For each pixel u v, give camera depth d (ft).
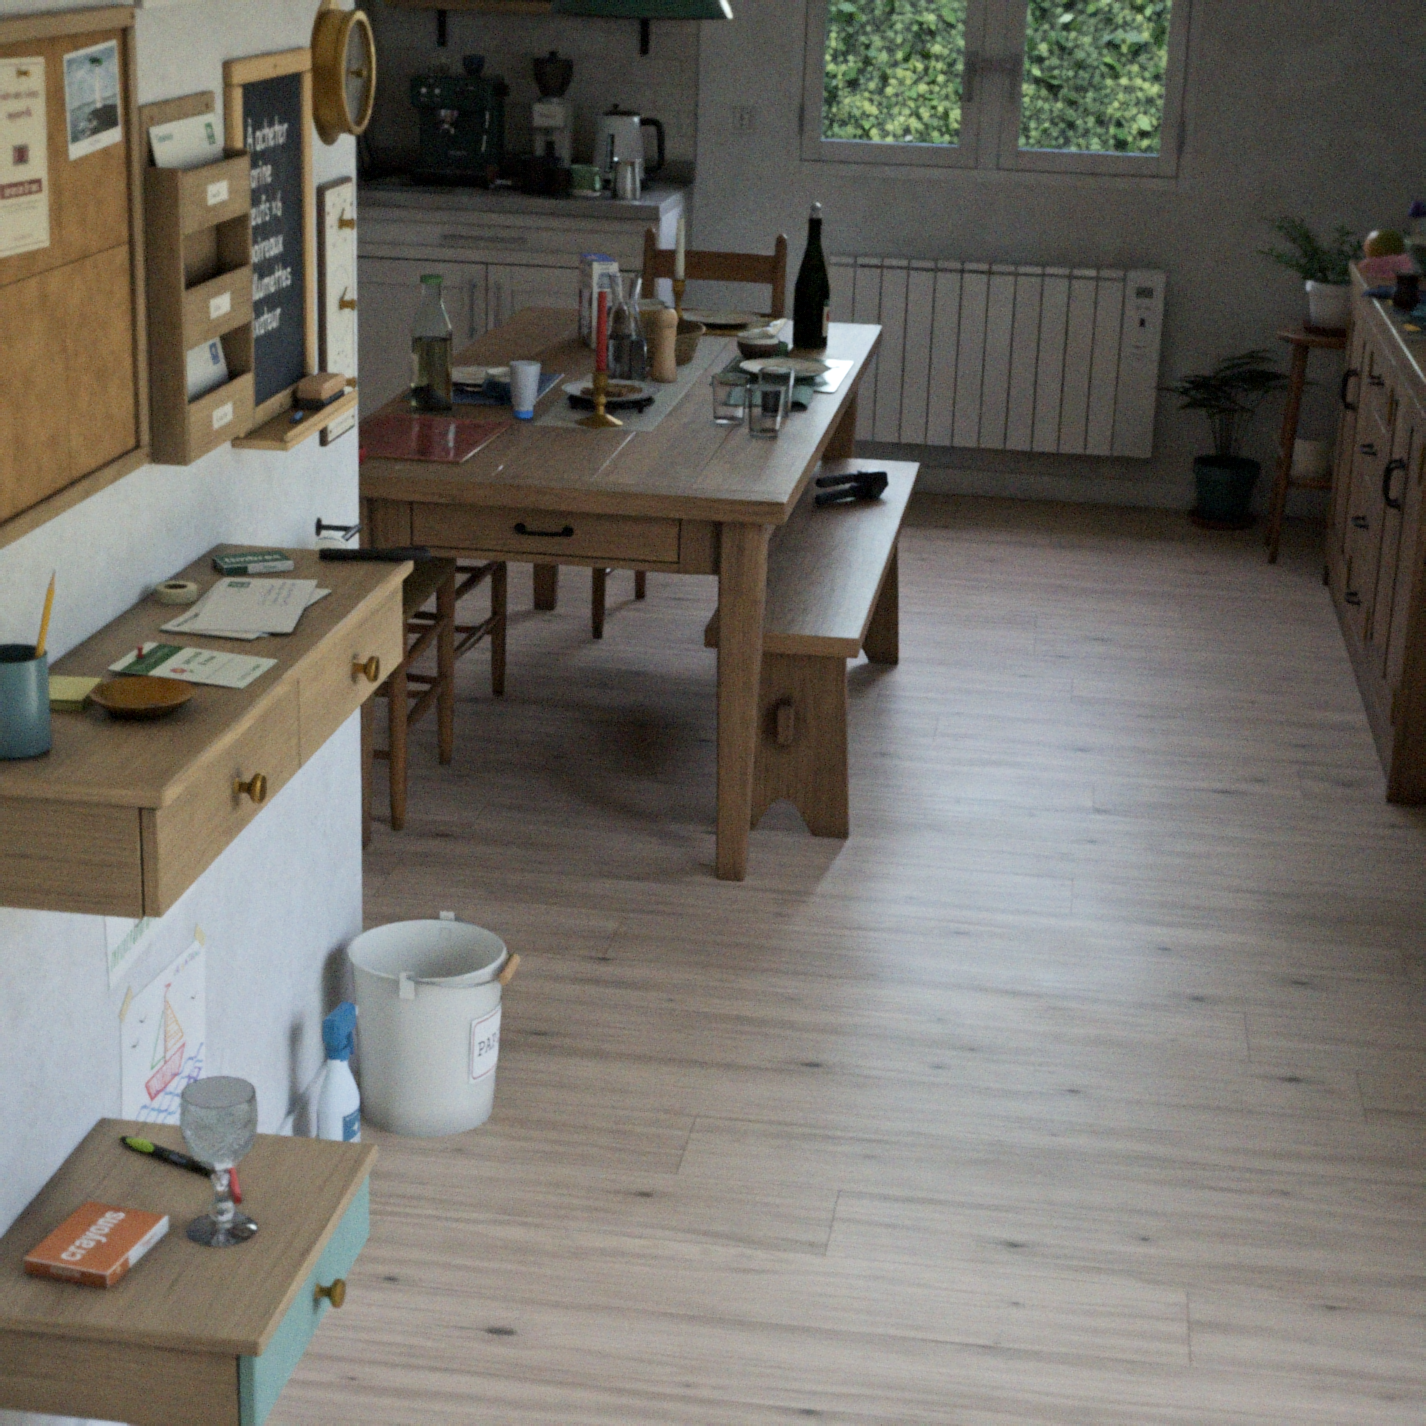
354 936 13.407
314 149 11.714
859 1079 13.604
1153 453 26.381
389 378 25.268
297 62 11.199
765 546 15.660
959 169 25.838
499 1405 10.601
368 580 10.301
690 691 19.995
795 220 26.215
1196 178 25.536
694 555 15.705
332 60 11.570
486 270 24.800
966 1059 13.878
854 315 26.053
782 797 17.000
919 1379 10.887
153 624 9.610
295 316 11.532
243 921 11.526
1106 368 25.848
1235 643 21.775
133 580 9.853
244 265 10.392
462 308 24.937
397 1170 12.489
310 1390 10.660
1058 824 17.416
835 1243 11.955
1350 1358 11.150
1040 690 20.316
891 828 17.238
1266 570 24.171
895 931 15.544
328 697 9.737
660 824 17.168
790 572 17.544
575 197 24.696
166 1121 10.678
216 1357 8.510
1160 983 14.929
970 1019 14.370
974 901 16.045
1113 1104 13.419
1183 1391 10.863
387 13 26.171
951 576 23.584
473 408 17.557
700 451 16.475
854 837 17.053
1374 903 16.228
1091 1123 13.204
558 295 24.792
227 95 10.434
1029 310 25.790
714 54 25.853
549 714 19.335
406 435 16.567
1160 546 24.926
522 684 20.027
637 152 25.324
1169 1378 10.955
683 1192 12.373
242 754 8.757
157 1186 9.413
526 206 24.495
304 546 12.021
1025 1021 14.368
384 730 18.852
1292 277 25.680
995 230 25.960
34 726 8.111
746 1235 11.999
